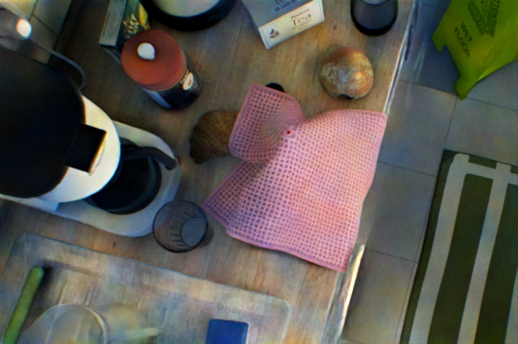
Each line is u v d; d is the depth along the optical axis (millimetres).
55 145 597
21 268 894
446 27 1797
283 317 892
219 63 955
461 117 1903
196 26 947
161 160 792
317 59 961
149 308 897
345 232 912
